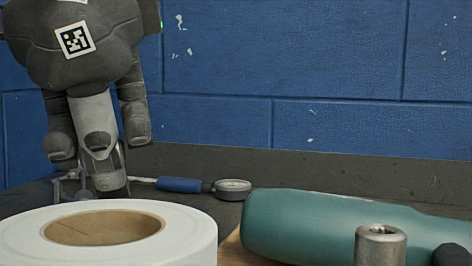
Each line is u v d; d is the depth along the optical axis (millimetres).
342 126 880
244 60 911
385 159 860
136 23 407
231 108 930
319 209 486
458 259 381
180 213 396
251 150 922
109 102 407
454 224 467
